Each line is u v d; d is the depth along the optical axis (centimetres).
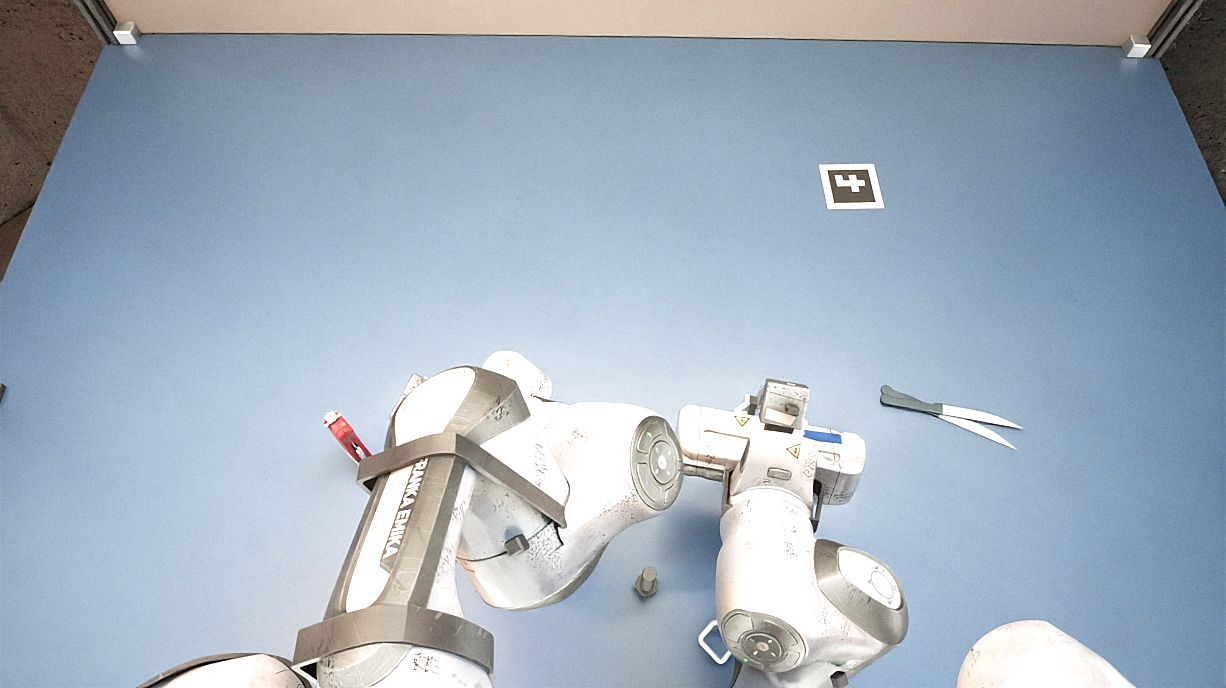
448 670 38.4
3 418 103.2
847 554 71.1
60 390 105.2
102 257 115.2
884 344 110.2
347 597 41.1
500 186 122.2
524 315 111.6
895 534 97.7
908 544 97.2
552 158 124.9
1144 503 99.9
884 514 98.9
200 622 91.8
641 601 93.6
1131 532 98.2
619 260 116.1
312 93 130.8
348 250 116.3
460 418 50.6
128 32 133.4
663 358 108.7
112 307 111.3
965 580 95.2
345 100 130.1
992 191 123.1
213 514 97.7
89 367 106.9
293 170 123.1
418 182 122.3
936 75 134.6
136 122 127.4
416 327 110.4
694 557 96.1
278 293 112.7
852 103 131.3
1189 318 112.8
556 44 136.8
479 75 133.1
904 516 98.8
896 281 115.0
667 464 58.9
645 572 88.3
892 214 120.7
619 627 92.2
